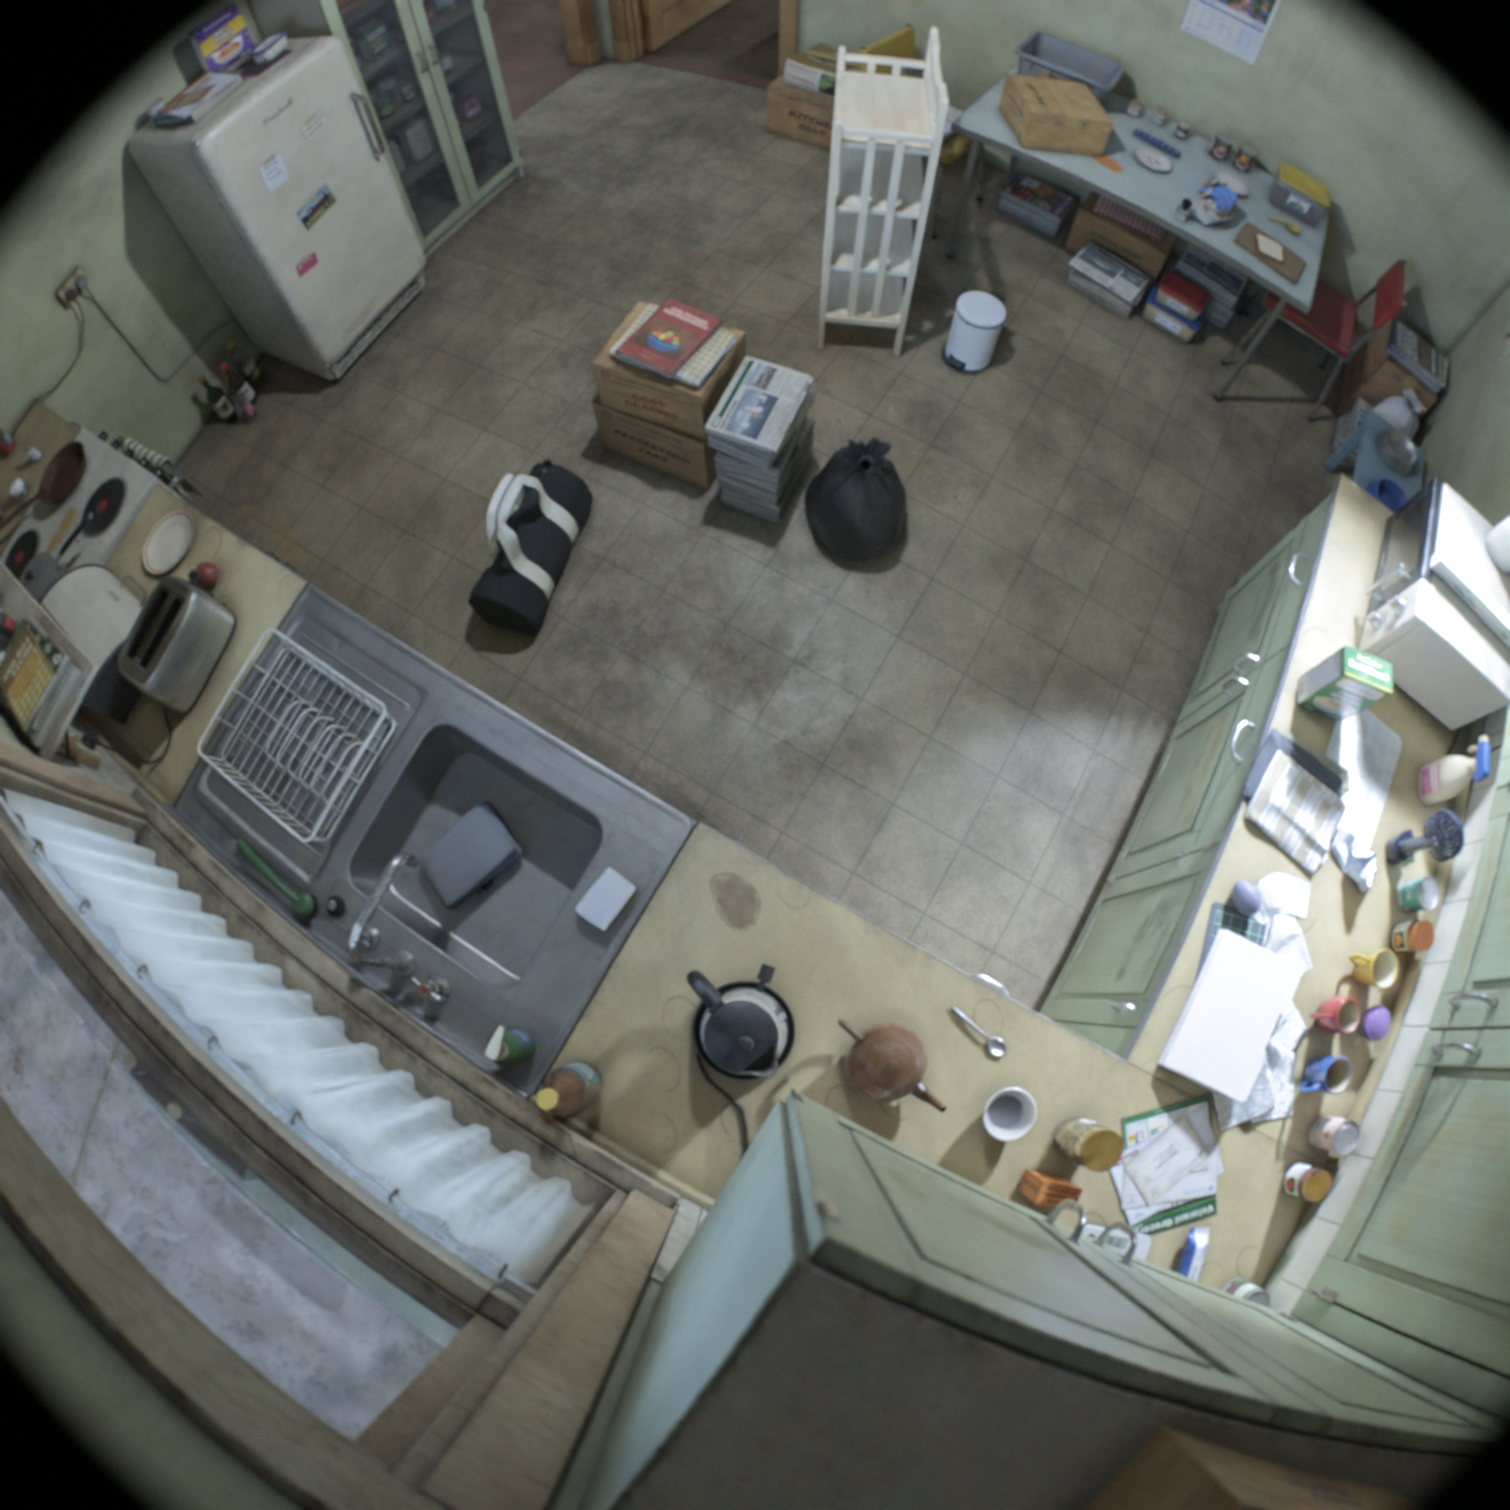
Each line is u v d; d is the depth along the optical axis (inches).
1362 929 65.01
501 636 106.50
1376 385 106.81
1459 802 66.71
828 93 116.06
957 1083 62.29
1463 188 72.47
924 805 102.91
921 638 107.33
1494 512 77.21
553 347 116.57
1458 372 96.77
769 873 65.41
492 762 72.83
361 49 74.16
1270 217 91.69
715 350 91.71
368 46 77.35
